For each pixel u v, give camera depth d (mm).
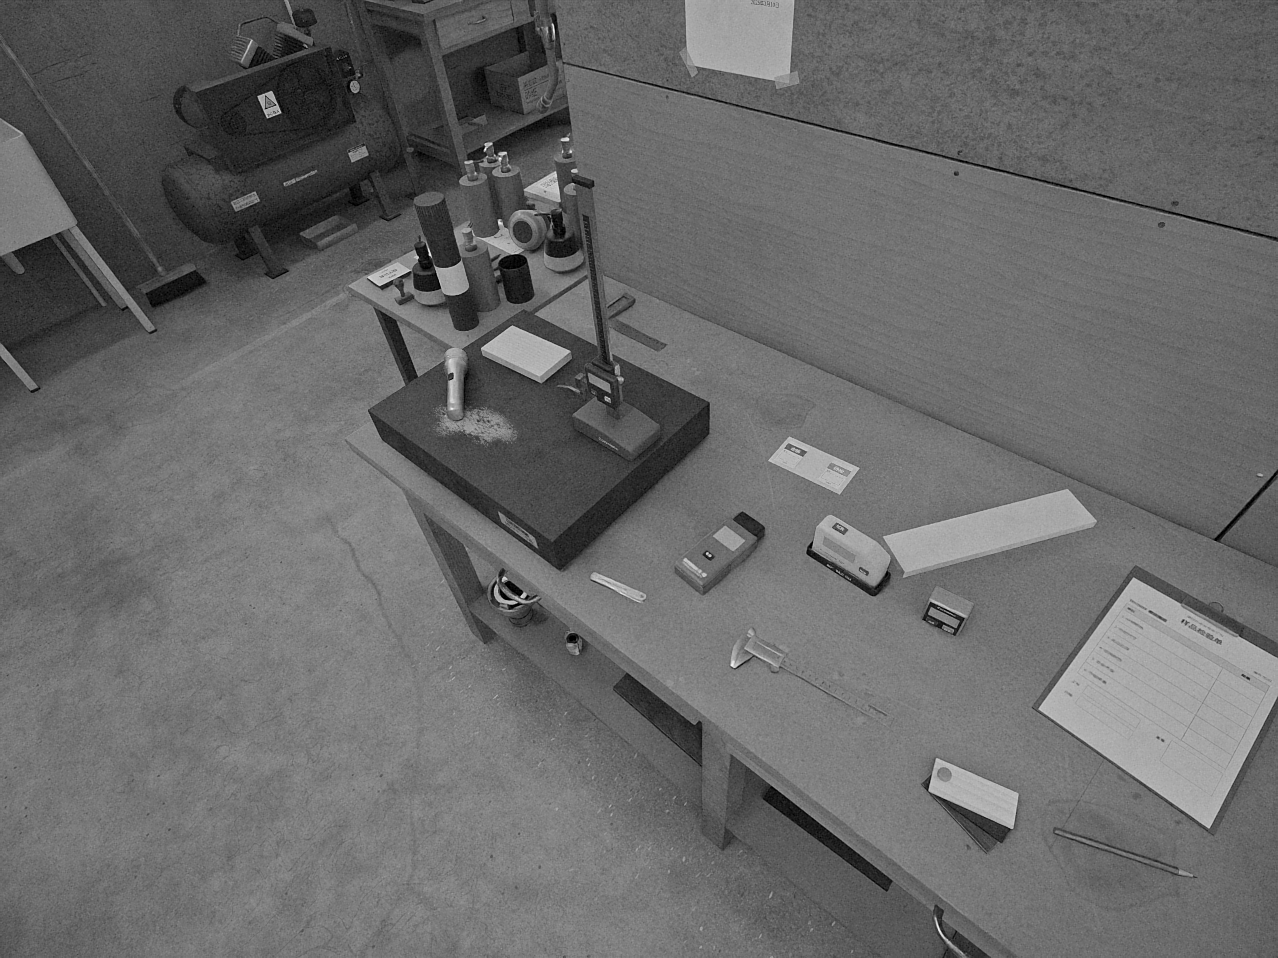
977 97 964
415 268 1701
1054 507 1152
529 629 1788
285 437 2631
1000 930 784
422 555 2219
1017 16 880
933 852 840
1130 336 1020
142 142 3183
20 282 3082
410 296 1775
